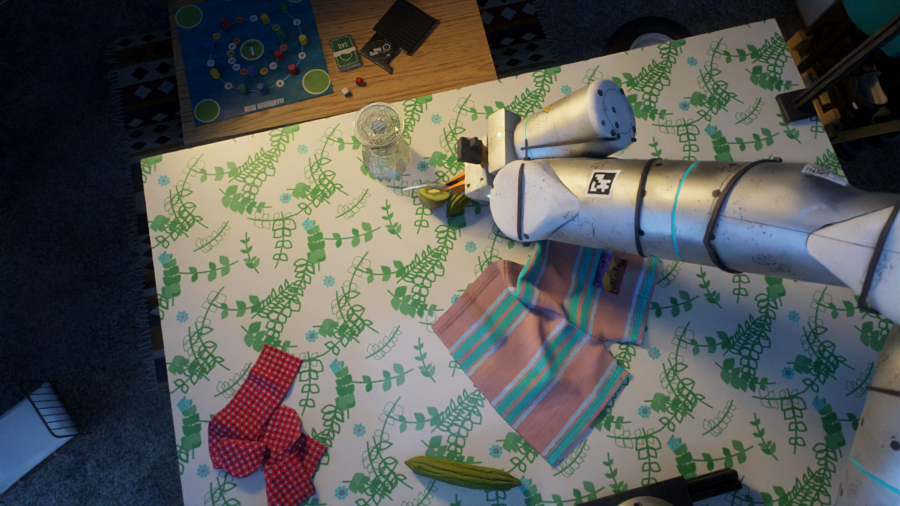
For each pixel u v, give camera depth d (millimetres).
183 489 920
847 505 489
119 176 1794
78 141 1822
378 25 1424
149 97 1857
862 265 407
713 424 951
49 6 1943
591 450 939
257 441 933
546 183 622
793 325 993
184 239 1022
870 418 477
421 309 995
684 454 939
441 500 919
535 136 767
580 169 615
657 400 960
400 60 1415
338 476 926
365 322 988
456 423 948
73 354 1657
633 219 556
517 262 1017
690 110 1094
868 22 1174
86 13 1938
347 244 1022
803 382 969
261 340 979
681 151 1072
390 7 1435
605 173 590
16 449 1516
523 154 789
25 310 1687
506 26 1933
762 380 970
